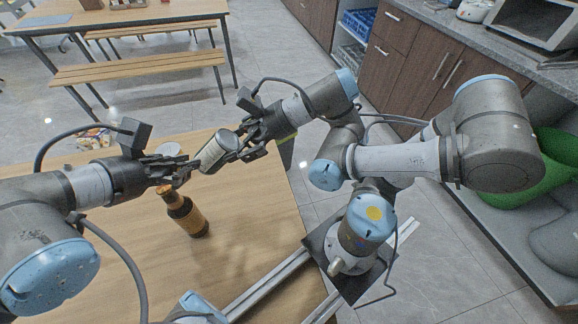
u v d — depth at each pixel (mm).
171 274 549
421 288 1177
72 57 2845
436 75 1324
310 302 512
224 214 653
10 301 168
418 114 1566
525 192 1184
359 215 396
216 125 2010
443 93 1345
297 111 406
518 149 215
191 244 597
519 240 1228
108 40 2472
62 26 1587
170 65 1843
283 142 1380
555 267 1111
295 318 493
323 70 2653
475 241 1339
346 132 400
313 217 1436
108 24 1642
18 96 2289
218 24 3594
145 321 195
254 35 3314
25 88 2384
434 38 1325
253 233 617
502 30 1114
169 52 2945
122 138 330
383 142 1877
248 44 3112
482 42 1086
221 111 2141
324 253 548
